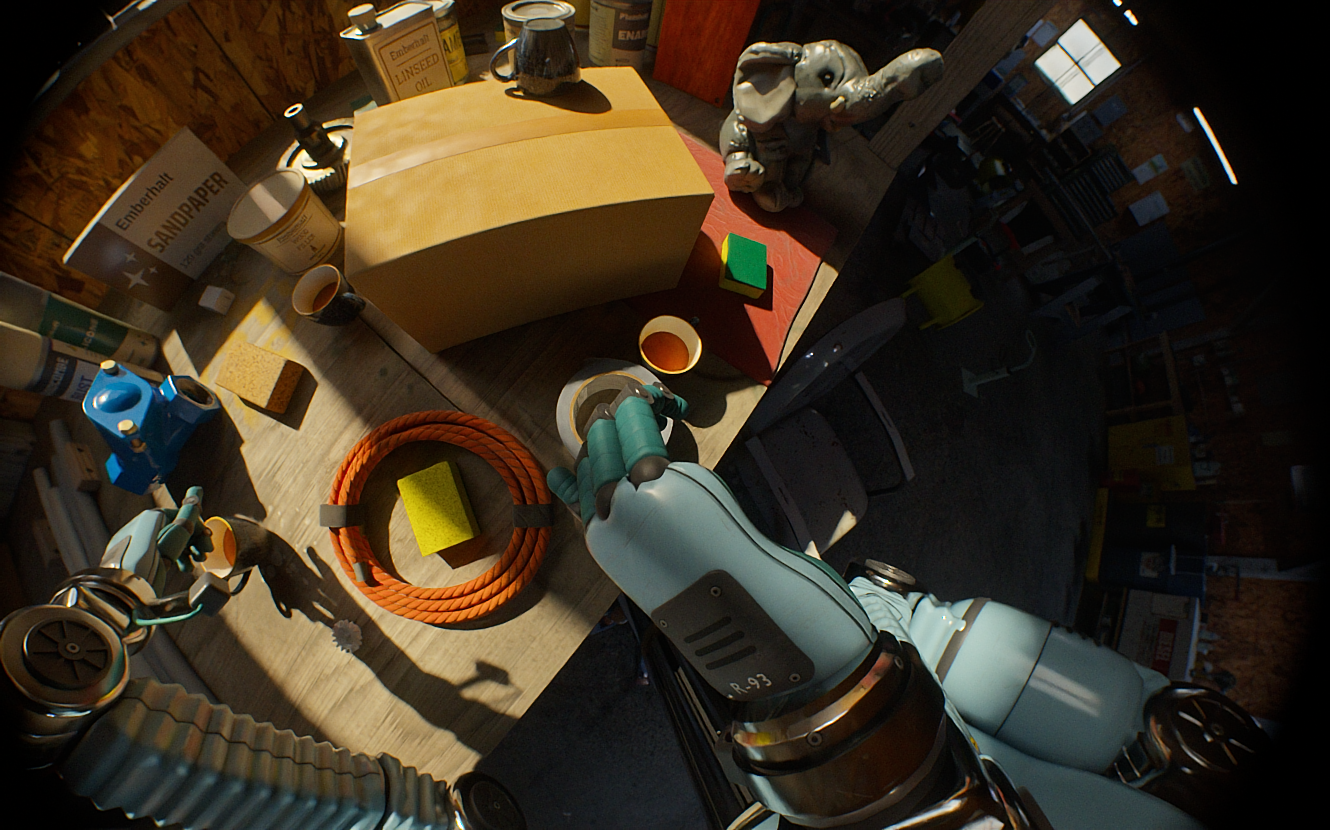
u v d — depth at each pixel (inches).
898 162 19.51
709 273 14.69
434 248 7.13
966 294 56.44
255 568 9.24
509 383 12.38
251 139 11.63
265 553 9.09
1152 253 82.96
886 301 22.31
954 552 62.10
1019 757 4.41
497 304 10.68
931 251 67.34
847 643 2.61
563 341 13.01
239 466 9.69
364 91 13.46
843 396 61.84
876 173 19.63
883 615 7.10
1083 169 82.81
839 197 17.89
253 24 6.92
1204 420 57.65
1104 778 2.62
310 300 10.16
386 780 6.05
